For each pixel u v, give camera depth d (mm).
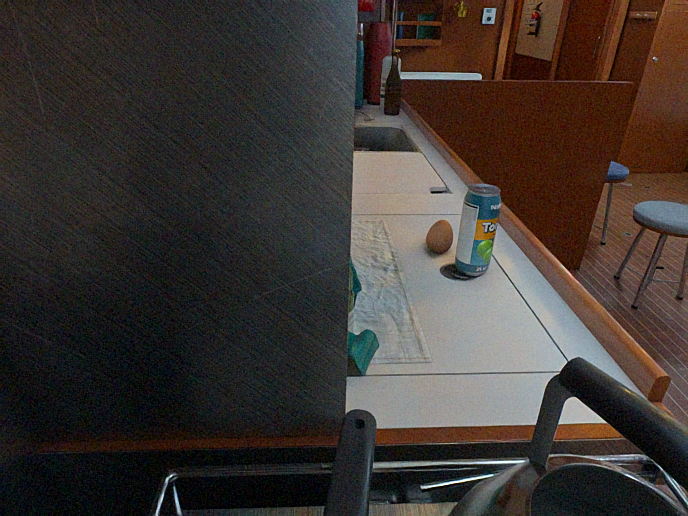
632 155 4054
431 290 676
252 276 359
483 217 660
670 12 3535
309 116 304
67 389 403
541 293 673
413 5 3828
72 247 341
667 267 2610
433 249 764
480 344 569
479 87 2097
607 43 4055
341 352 397
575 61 4705
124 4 270
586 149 2253
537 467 284
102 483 445
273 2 273
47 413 415
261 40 282
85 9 270
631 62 3874
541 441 283
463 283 695
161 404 416
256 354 394
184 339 384
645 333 2070
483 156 2247
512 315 624
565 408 479
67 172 315
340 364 403
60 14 271
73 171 315
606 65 4096
